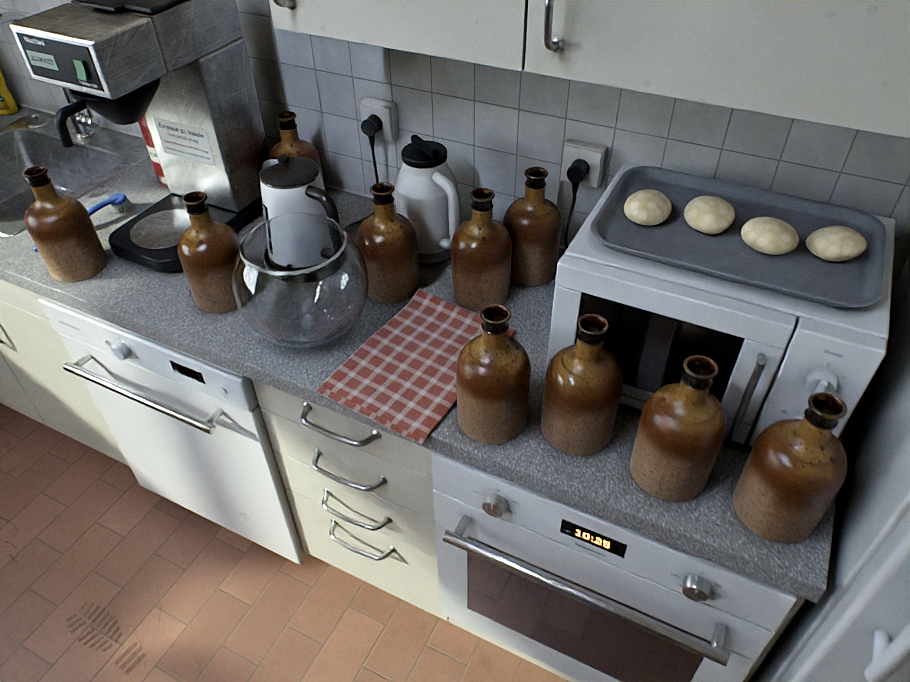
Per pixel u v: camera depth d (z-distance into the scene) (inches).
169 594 75.77
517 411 43.55
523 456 44.24
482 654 70.47
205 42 53.69
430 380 49.05
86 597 75.66
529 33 37.68
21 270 59.90
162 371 59.33
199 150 60.02
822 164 47.04
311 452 58.20
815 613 40.97
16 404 86.40
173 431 66.70
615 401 41.69
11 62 81.04
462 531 48.78
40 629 73.09
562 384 41.03
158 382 61.43
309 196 53.91
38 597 75.74
